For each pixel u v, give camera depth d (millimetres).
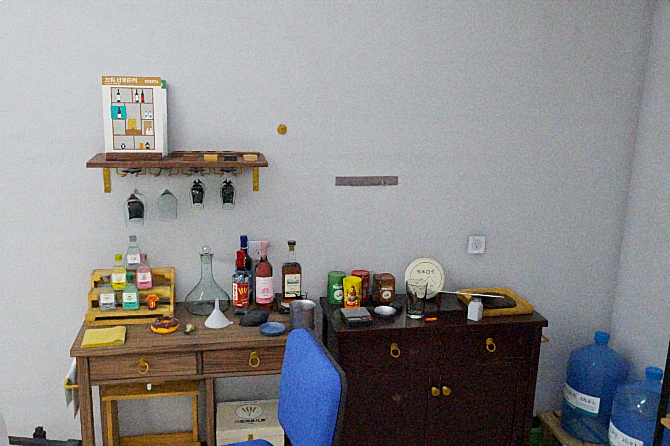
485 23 2690
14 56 2399
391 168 2769
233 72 2555
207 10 2482
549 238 2990
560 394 3213
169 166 2353
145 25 2455
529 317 2656
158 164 2344
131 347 2286
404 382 2609
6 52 2391
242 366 2404
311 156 2693
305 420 1874
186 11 2469
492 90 2767
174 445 2628
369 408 2609
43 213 2554
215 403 2886
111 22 2431
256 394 2912
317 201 2745
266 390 2916
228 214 2689
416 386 2624
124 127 2354
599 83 2848
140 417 2837
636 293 2967
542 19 2731
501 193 2891
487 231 2924
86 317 2437
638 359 2962
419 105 2724
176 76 2520
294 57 2583
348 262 2838
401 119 2725
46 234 2575
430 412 2657
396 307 2673
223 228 2700
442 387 2638
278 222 2736
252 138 2631
